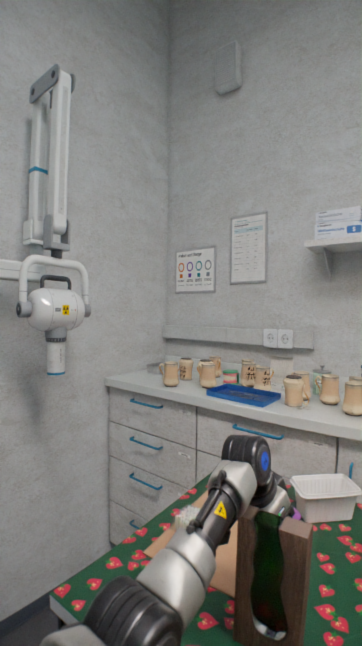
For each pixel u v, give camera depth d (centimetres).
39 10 139.8
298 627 47.7
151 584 38.1
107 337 180.9
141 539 81.8
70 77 121.7
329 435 110.1
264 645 50.9
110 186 180.4
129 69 189.3
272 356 167.5
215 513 47.1
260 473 54.1
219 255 196.8
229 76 183.0
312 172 162.5
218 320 197.5
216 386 151.1
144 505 164.9
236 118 188.7
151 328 210.6
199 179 205.4
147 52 201.5
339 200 154.8
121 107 185.3
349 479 93.5
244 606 53.0
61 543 157.6
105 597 34.2
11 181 134.9
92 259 171.5
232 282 190.7
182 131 213.4
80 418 167.1
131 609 33.0
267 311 178.3
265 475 55.1
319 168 160.3
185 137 211.9
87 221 168.4
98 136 172.5
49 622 140.4
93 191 171.0
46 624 139.1
